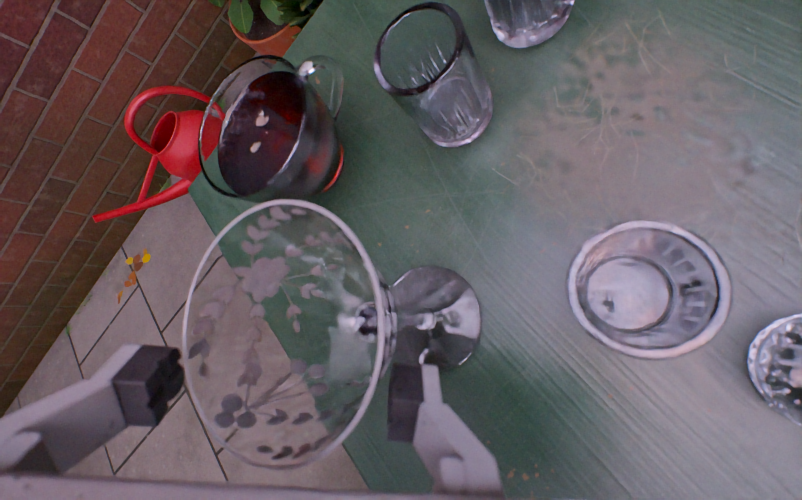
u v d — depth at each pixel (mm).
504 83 220
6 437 83
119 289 1380
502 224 210
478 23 233
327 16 291
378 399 229
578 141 196
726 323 162
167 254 1283
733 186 167
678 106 180
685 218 173
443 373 213
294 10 583
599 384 179
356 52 273
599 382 179
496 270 208
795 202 157
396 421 110
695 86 178
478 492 83
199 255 1209
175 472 1124
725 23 176
